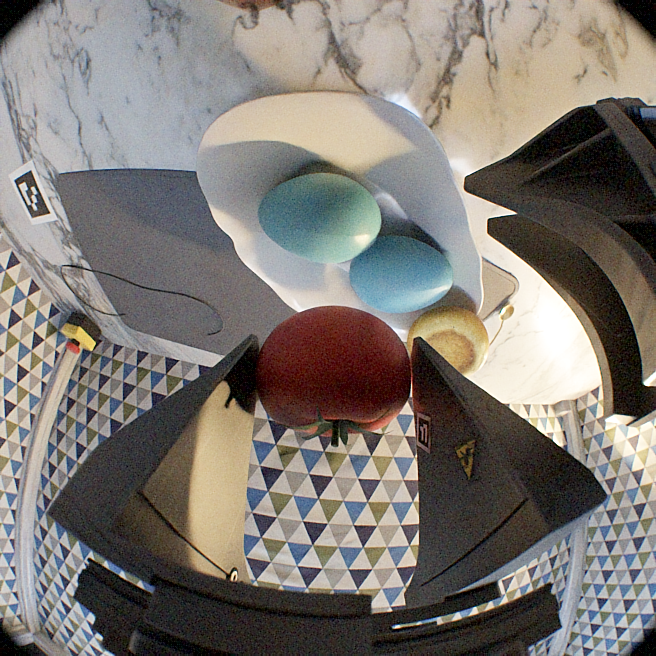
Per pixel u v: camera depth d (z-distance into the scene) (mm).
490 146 115
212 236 211
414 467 418
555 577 233
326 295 219
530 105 79
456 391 59
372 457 425
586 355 300
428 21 54
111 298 311
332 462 413
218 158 111
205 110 113
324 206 120
